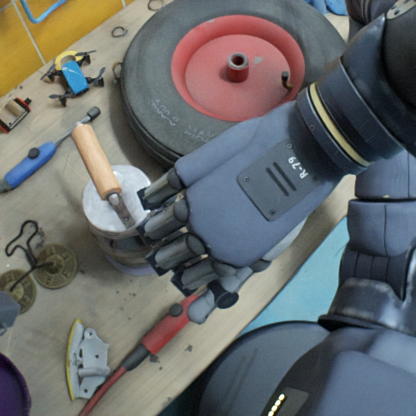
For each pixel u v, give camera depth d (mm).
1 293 324
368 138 231
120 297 605
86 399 525
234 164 264
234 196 259
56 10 822
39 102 798
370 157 243
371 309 432
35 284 614
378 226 466
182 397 1215
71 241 653
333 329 492
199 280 279
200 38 785
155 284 615
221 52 777
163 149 652
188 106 683
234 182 260
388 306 429
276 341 1078
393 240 456
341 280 491
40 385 534
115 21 901
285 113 268
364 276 471
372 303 436
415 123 241
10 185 688
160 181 286
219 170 267
